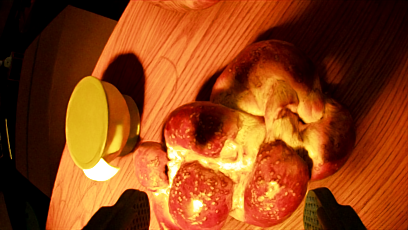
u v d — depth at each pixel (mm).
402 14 143
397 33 149
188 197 183
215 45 266
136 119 328
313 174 165
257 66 176
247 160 176
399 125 150
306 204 119
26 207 1371
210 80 266
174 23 305
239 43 248
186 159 201
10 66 2762
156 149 232
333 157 154
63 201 482
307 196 120
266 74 175
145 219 127
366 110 171
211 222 186
